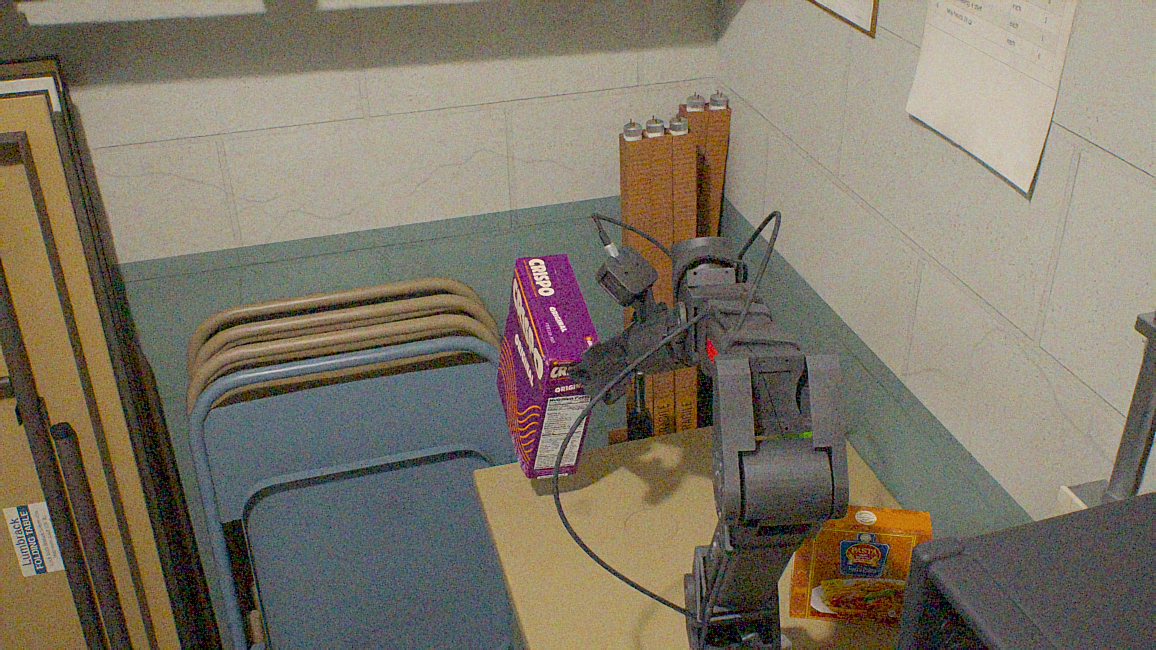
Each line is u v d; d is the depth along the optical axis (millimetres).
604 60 1675
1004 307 1107
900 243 1280
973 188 1126
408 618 1753
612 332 1915
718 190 1757
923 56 1170
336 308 1754
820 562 1172
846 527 1145
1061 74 973
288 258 1693
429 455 1629
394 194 1689
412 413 1662
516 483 1421
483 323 1691
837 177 1402
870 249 1349
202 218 1628
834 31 1351
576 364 1216
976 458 1198
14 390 1446
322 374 1666
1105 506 691
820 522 799
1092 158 954
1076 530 671
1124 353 953
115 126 1534
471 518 1713
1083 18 938
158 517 1674
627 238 1667
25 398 1450
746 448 783
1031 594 627
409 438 1673
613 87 1700
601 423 2003
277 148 1608
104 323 1478
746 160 1671
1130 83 898
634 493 1399
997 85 1060
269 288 1708
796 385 804
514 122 1684
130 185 1578
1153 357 886
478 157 1696
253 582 1805
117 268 1630
